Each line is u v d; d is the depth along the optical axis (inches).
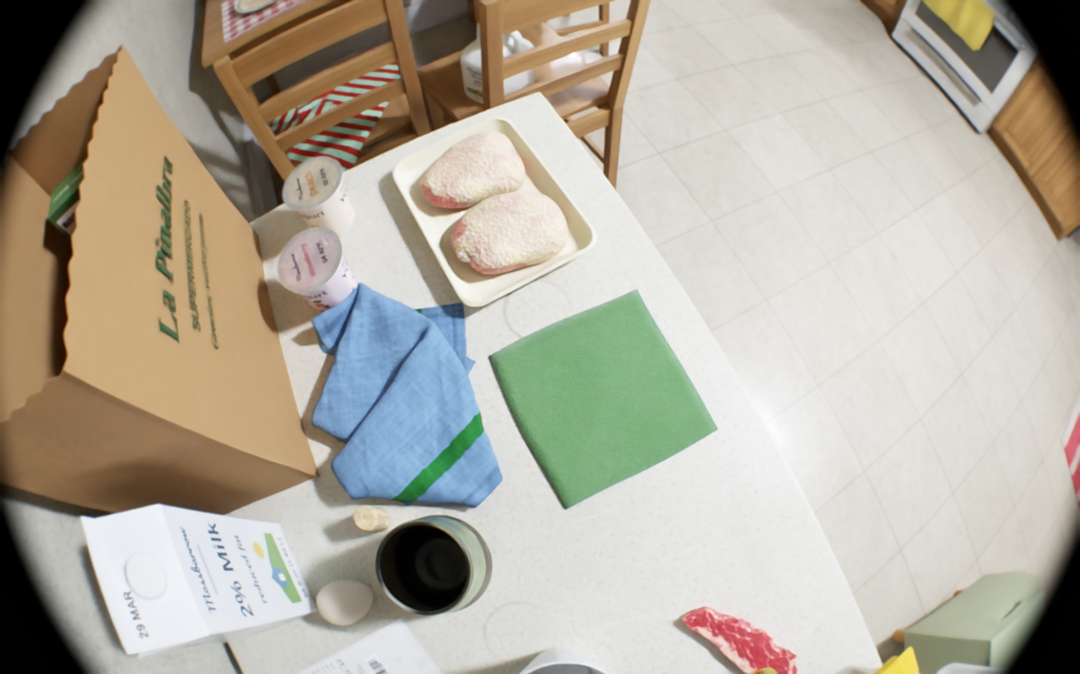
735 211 63.98
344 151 45.79
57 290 12.09
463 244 20.04
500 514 17.77
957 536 47.89
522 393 19.22
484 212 20.30
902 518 49.55
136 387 8.48
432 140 23.60
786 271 60.97
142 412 8.57
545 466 18.29
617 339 19.94
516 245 19.87
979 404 54.15
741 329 58.25
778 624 16.01
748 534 17.35
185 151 14.82
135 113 10.92
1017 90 58.54
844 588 16.32
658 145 67.70
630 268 21.10
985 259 62.68
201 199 15.66
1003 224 65.68
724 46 76.72
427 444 17.95
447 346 19.14
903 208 65.32
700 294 59.78
